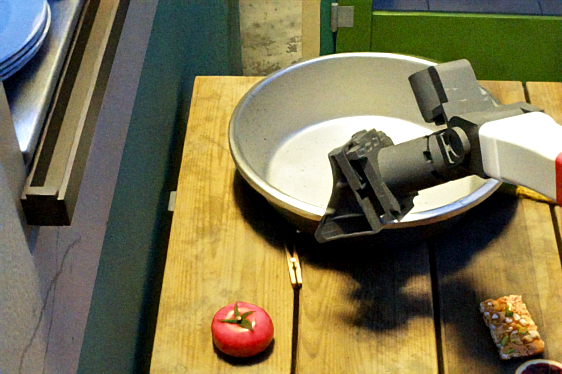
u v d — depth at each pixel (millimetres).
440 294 1194
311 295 1195
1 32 755
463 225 1275
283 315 1173
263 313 1118
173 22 1392
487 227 1272
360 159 1020
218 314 1120
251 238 1262
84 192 873
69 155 721
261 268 1226
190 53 1592
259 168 1326
